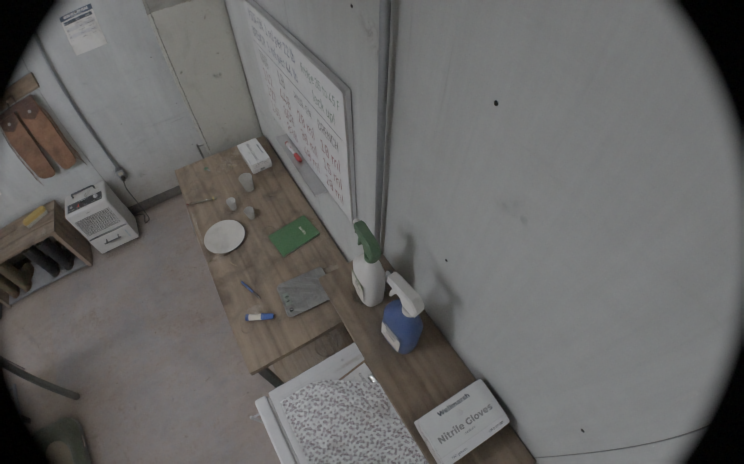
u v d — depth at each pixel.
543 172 0.406
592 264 0.397
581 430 0.546
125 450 1.844
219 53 1.671
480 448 0.768
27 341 2.201
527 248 0.491
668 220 0.292
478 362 0.811
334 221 1.482
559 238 0.428
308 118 1.099
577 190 0.374
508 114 0.414
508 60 0.377
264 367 1.321
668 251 0.303
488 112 0.442
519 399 0.705
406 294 0.692
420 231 0.778
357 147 0.889
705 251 0.268
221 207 1.768
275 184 1.860
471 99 0.459
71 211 2.256
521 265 0.519
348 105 0.798
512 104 0.402
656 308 0.338
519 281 0.541
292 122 1.303
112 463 1.792
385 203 0.888
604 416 0.480
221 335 2.285
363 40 0.630
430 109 0.549
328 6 0.684
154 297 2.443
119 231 2.574
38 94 1.831
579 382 0.506
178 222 2.845
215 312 2.381
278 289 1.477
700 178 0.250
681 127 0.248
